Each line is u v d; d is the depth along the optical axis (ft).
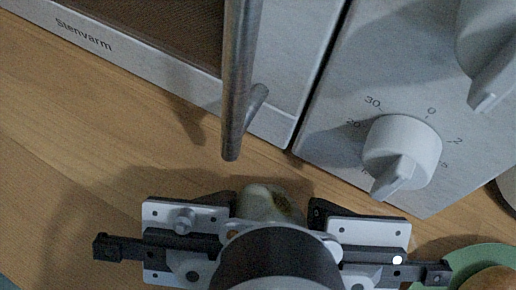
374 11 0.502
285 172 0.983
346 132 0.765
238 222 0.572
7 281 2.514
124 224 0.885
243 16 0.416
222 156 0.766
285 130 0.870
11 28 1.079
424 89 0.572
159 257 0.612
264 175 0.974
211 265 0.554
